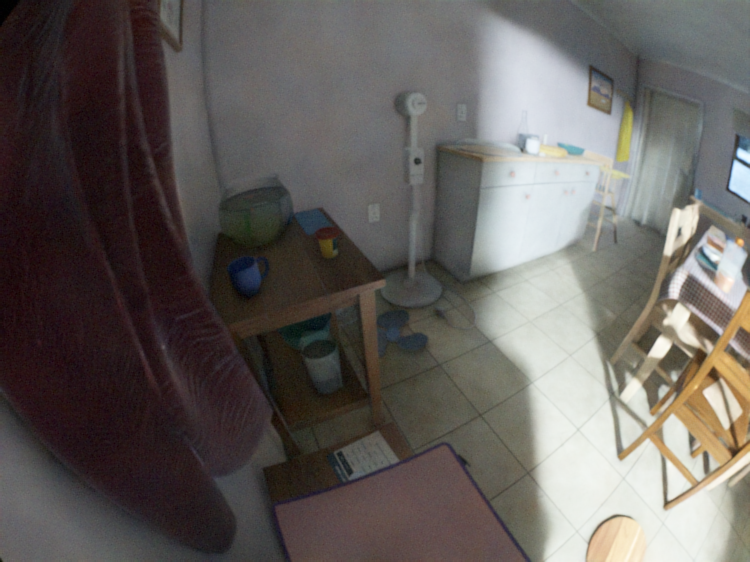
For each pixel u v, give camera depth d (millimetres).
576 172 1851
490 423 1110
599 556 542
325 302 652
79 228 82
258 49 996
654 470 756
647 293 1812
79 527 57
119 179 93
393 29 1196
